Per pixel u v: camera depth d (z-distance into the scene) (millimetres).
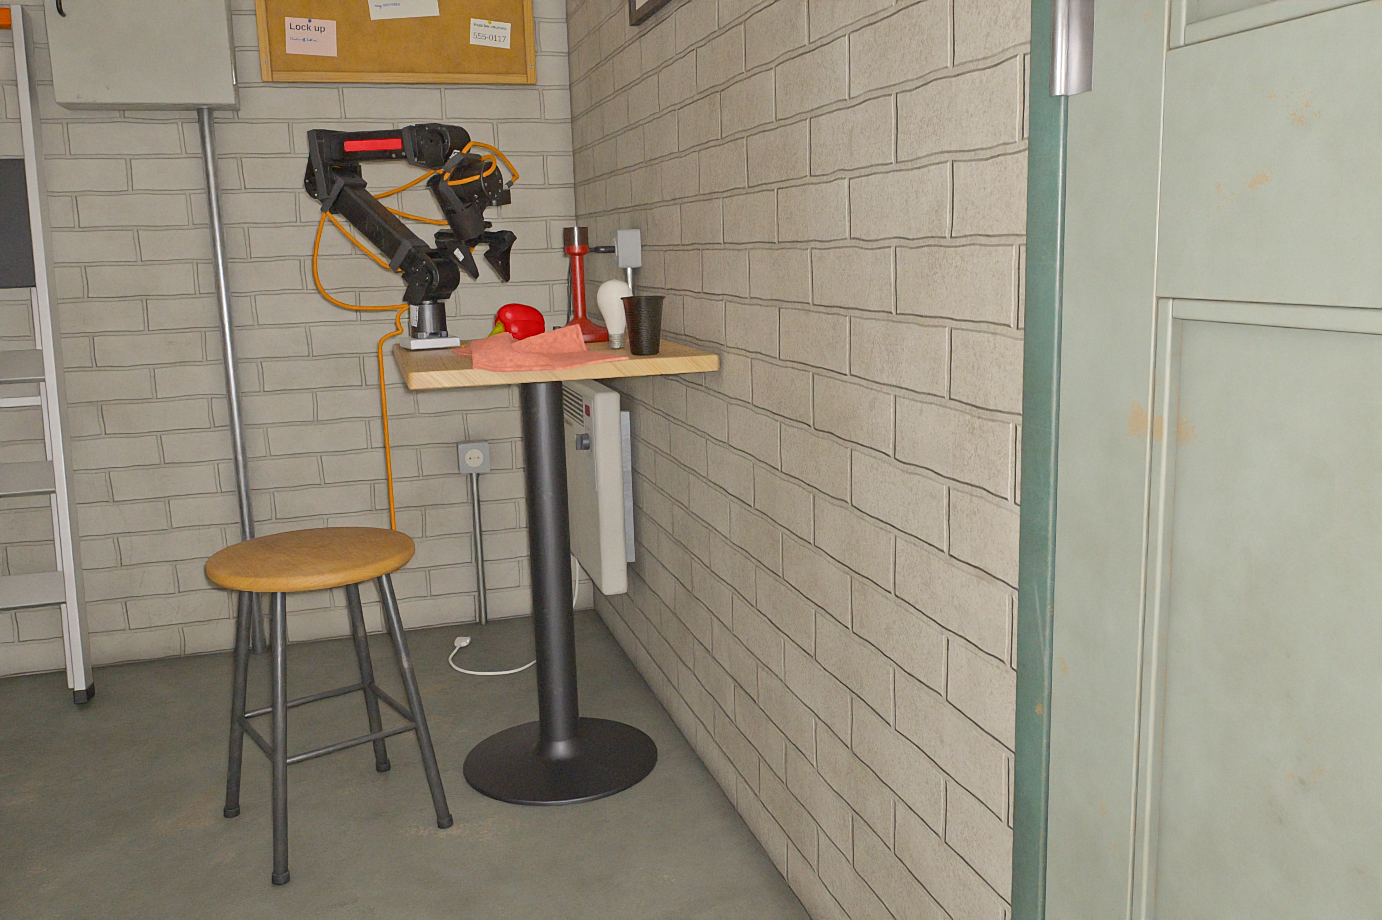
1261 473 718
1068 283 875
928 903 1210
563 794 1918
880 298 1206
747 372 1635
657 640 2291
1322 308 651
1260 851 744
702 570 1939
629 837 1792
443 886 1670
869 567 1287
